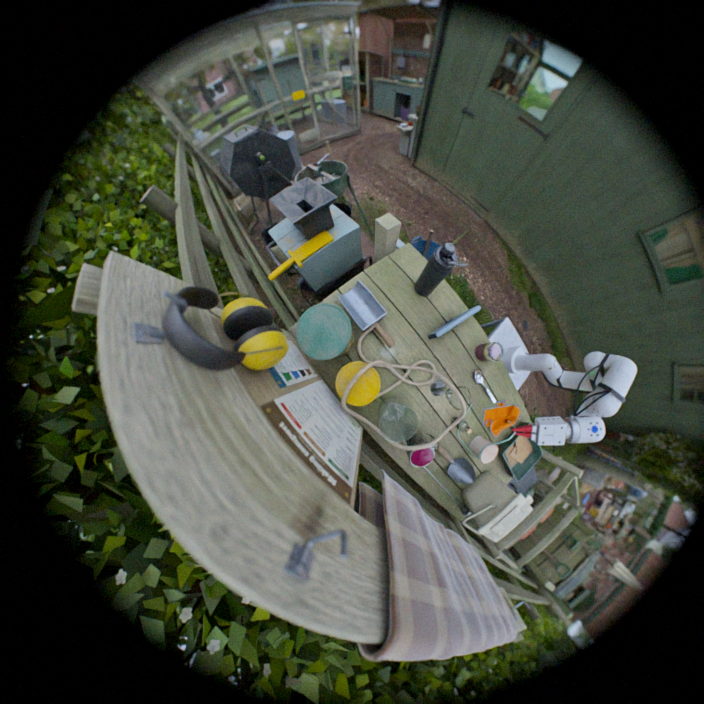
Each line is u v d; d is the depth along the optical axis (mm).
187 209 288
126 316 52
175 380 84
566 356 1392
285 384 281
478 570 165
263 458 124
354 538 119
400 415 522
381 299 537
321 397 387
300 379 353
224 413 118
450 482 509
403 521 188
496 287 1417
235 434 114
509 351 654
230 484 77
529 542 698
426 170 1425
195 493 50
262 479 105
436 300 536
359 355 530
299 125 1607
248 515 69
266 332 196
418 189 1479
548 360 419
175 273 398
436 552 153
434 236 1446
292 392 285
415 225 1455
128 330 52
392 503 217
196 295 121
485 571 166
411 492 519
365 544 120
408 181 1479
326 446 253
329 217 544
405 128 1032
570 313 1143
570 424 222
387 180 1478
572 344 1283
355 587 63
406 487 525
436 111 626
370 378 419
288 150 642
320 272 749
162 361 78
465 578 125
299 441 205
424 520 232
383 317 508
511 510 293
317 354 381
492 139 590
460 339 532
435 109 610
